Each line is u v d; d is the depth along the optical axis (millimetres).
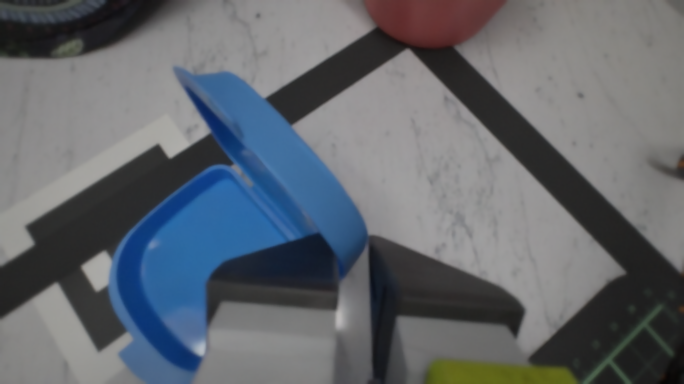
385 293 90
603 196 188
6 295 160
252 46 202
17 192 173
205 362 62
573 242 181
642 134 200
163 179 178
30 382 152
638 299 172
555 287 174
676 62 214
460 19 179
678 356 135
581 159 193
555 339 165
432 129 194
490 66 207
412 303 72
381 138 191
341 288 169
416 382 61
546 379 54
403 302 72
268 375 61
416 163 188
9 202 172
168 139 184
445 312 73
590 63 211
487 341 69
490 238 179
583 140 197
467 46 210
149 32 201
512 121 197
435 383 53
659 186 191
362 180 184
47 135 182
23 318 158
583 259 178
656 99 206
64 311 160
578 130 198
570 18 219
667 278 175
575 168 192
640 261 179
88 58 195
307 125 191
